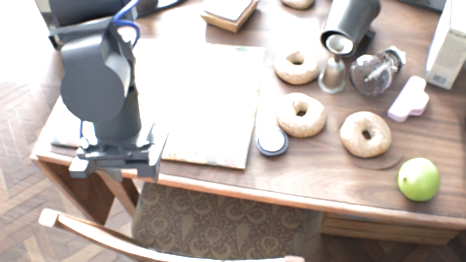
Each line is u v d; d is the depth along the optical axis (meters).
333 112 0.725
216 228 0.907
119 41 0.359
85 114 0.340
